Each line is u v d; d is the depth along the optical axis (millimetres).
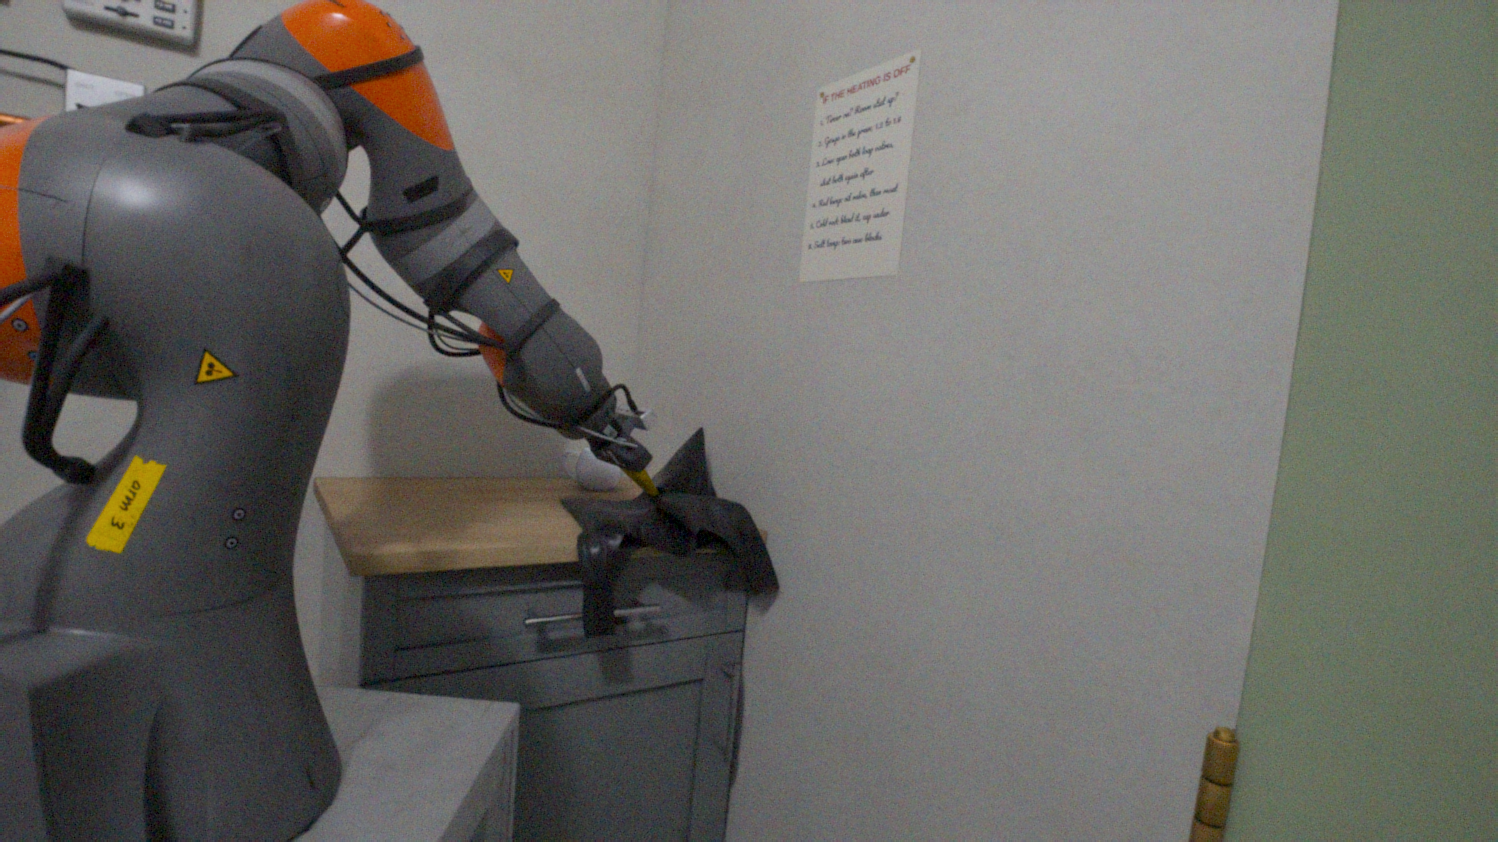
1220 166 654
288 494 473
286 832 460
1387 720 179
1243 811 204
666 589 1139
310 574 1294
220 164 422
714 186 1364
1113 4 740
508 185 1407
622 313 1574
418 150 778
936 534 913
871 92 1027
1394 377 180
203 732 427
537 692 1029
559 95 1441
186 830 426
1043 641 787
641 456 1054
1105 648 731
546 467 1520
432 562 900
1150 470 700
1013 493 824
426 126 777
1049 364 792
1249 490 629
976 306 873
